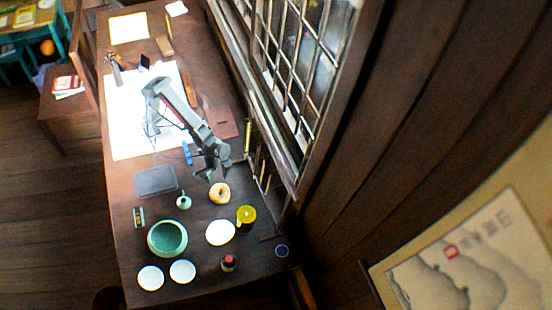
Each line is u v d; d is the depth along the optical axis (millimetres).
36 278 1672
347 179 856
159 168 1469
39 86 2643
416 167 572
